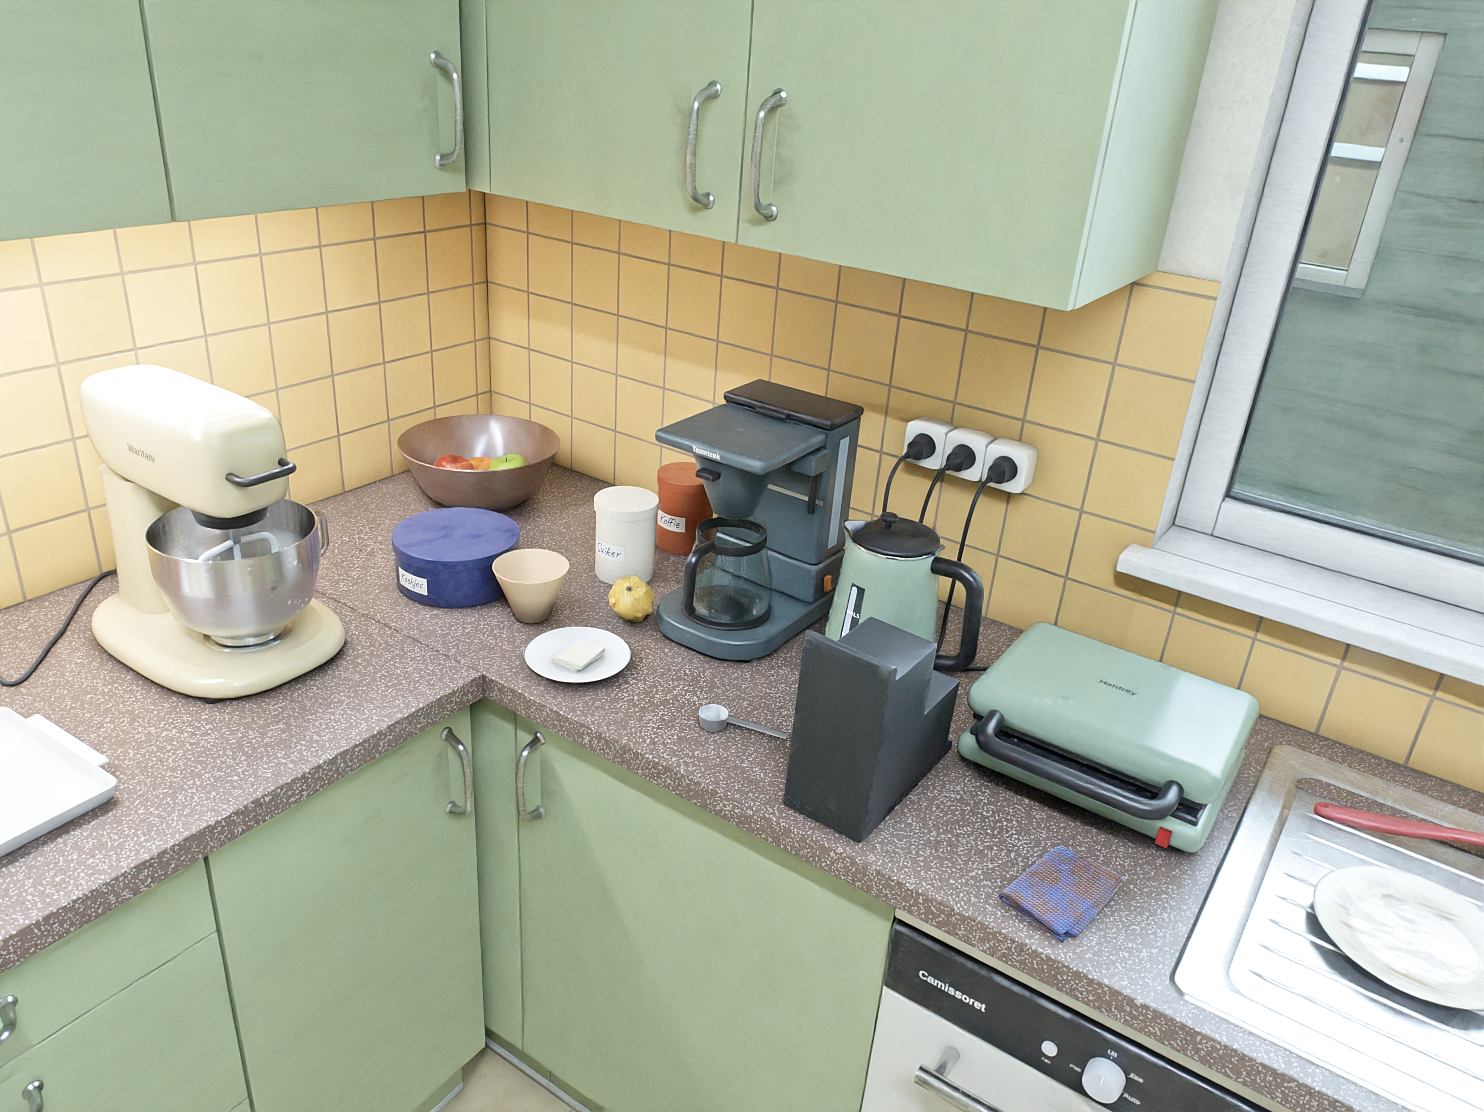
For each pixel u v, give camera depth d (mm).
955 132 1180
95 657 1462
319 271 1802
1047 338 1530
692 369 1899
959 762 1390
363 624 1584
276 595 1378
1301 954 1142
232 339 1712
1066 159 1125
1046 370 1546
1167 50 1180
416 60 1452
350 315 1877
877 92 1214
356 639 1547
